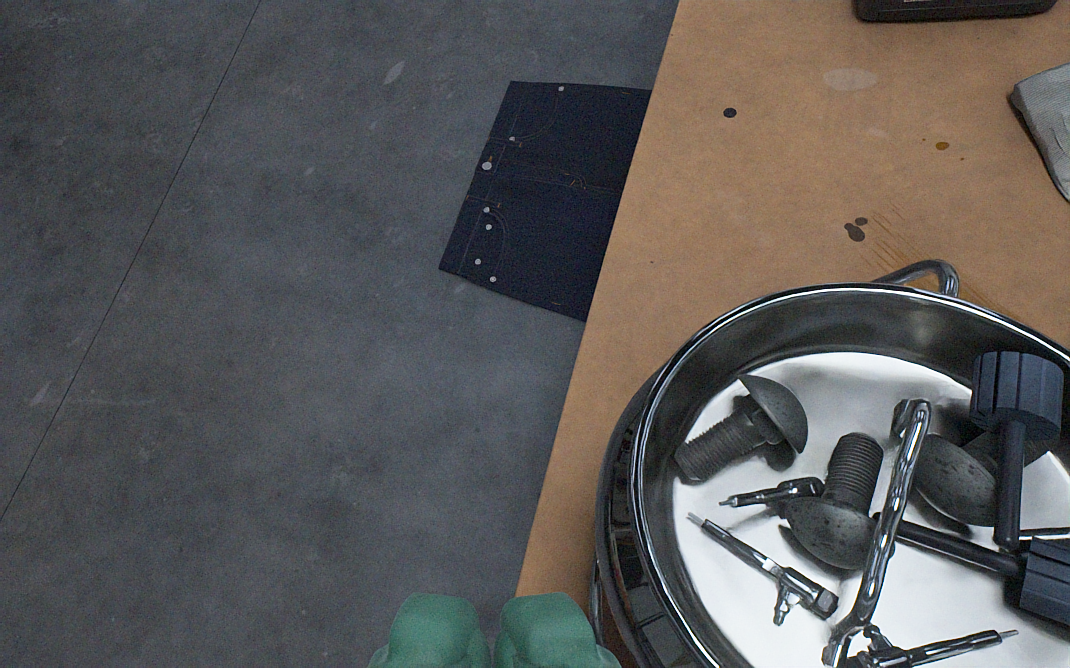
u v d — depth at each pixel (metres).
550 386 1.560
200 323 1.784
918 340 0.356
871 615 0.295
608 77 1.810
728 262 0.627
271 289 1.779
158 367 1.763
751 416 0.344
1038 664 0.315
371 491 1.554
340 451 1.598
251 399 1.684
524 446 1.525
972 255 0.594
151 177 1.979
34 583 1.631
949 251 0.598
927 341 0.354
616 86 1.789
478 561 1.464
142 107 2.076
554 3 1.925
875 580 0.295
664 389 0.344
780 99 0.673
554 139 1.766
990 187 0.610
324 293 1.747
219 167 1.947
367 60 1.980
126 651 1.539
